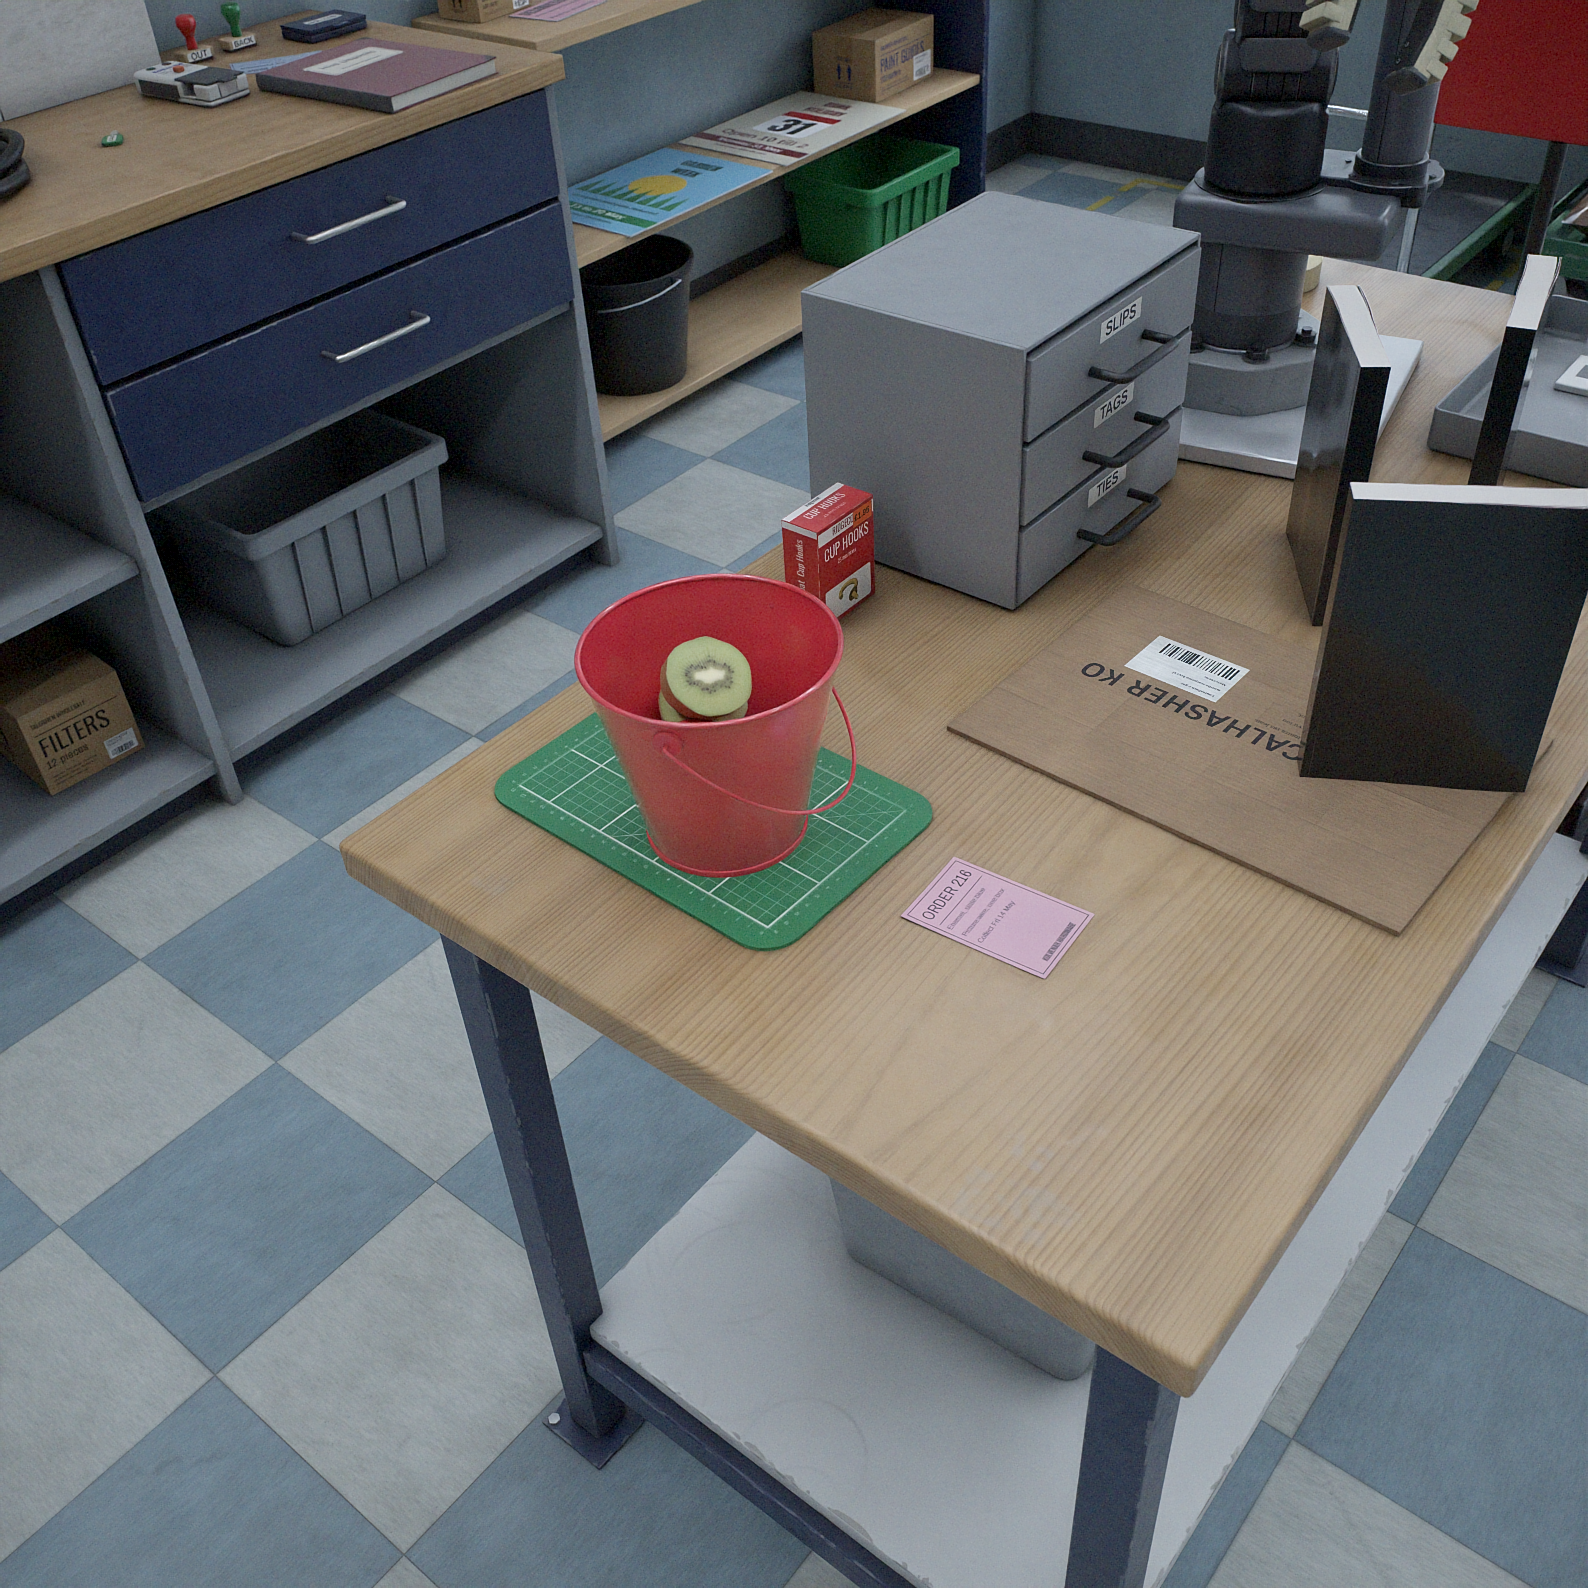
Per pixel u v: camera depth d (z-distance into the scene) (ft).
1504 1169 5.669
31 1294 5.594
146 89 7.263
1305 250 4.371
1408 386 4.904
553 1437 5.071
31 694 7.248
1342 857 3.241
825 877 3.283
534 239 7.822
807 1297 4.750
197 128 6.869
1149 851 3.306
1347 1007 2.942
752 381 11.117
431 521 8.678
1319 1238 4.813
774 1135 2.872
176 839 7.520
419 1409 5.171
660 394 10.505
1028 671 3.810
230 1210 5.829
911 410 3.883
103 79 7.393
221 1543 4.860
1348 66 12.440
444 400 9.446
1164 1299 2.490
